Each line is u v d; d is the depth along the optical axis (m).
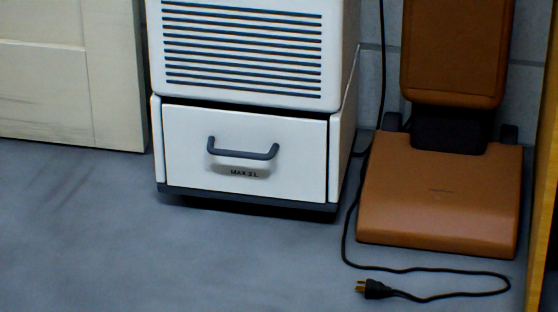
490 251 2.369
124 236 2.443
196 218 2.484
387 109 2.675
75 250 2.411
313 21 2.175
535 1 2.462
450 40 2.309
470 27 2.285
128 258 2.392
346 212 2.495
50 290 2.323
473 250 2.375
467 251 2.379
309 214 2.491
